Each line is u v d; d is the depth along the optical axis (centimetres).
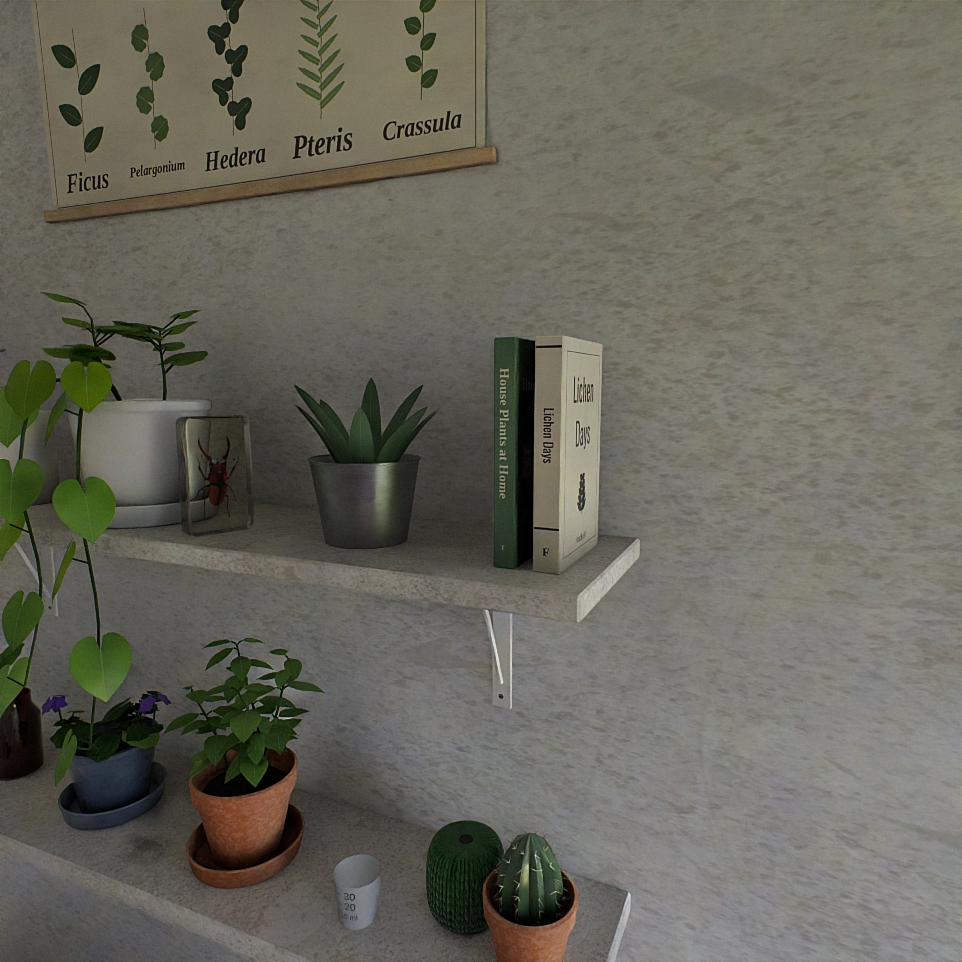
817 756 60.2
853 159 53.7
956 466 53.4
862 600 57.2
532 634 70.1
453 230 68.3
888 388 54.6
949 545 54.2
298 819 77.2
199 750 92.8
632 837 68.3
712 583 62.0
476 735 74.4
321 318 76.2
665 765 65.9
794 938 63.0
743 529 60.3
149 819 80.6
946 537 54.2
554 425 50.0
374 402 67.0
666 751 65.7
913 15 51.3
